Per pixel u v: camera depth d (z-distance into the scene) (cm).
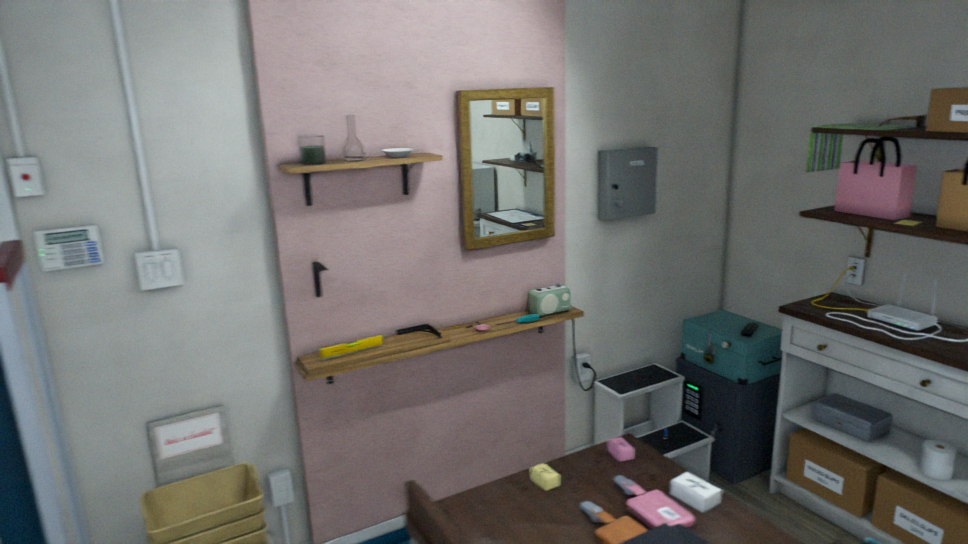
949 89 217.6
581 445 322.7
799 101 292.2
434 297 259.5
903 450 257.9
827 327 258.8
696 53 303.0
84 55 190.7
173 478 228.4
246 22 209.4
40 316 199.8
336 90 223.3
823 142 265.3
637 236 310.3
